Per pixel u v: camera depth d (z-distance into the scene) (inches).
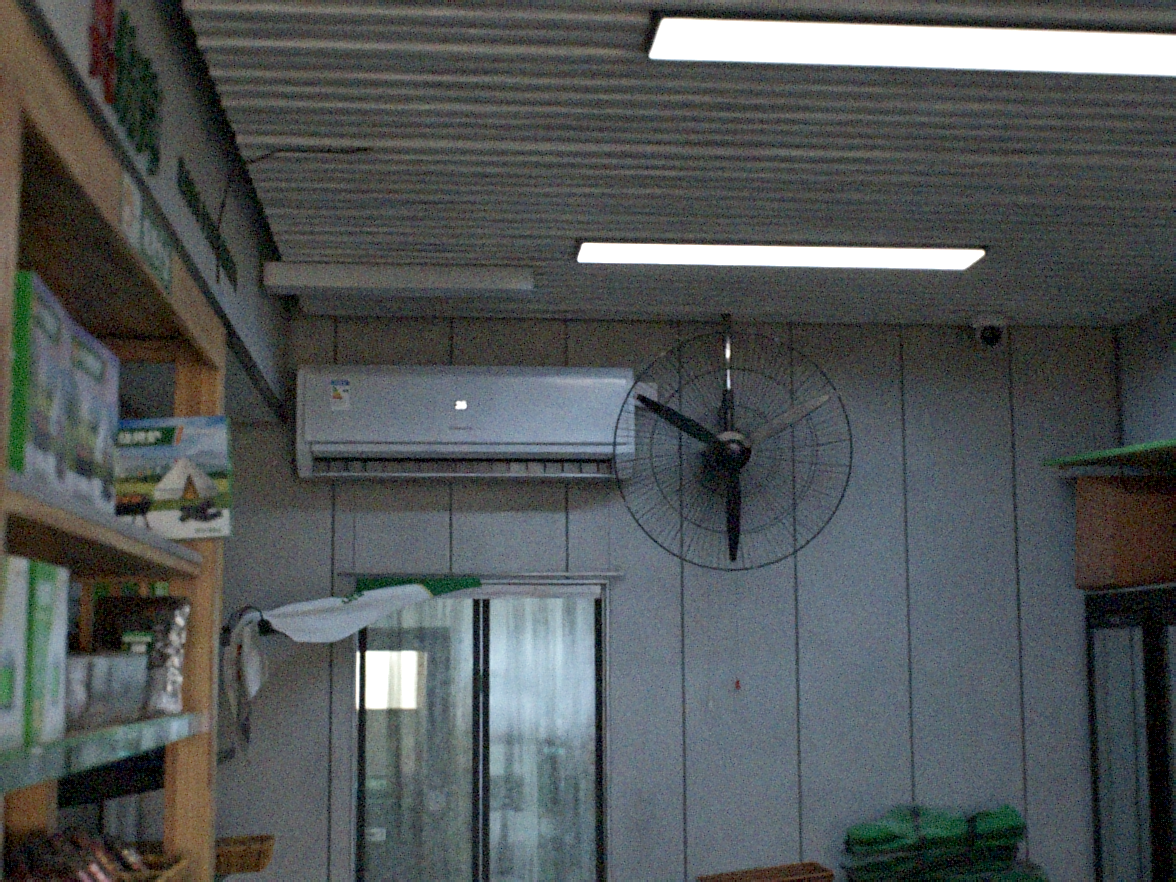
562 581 232.50
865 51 129.03
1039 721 236.46
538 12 122.94
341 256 198.24
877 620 236.12
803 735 233.08
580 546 233.51
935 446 240.11
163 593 178.61
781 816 231.38
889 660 235.55
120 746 115.04
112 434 114.90
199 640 153.81
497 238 189.42
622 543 234.11
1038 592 238.82
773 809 231.40
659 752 230.92
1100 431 242.72
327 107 142.76
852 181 165.35
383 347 234.45
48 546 112.74
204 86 151.18
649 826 229.52
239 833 224.31
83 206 112.20
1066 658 237.98
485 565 231.94
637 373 237.38
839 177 164.38
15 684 88.80
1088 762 236.38
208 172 154.33
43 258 126.62
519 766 382.34
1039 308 227.99
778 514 236.71
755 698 233.11
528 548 232.80
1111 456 215.97
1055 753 236.10
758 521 225.57
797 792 232.00
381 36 128.87
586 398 226.15
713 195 170.68
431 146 153.79
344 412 222.87
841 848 231.59
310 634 213.34
